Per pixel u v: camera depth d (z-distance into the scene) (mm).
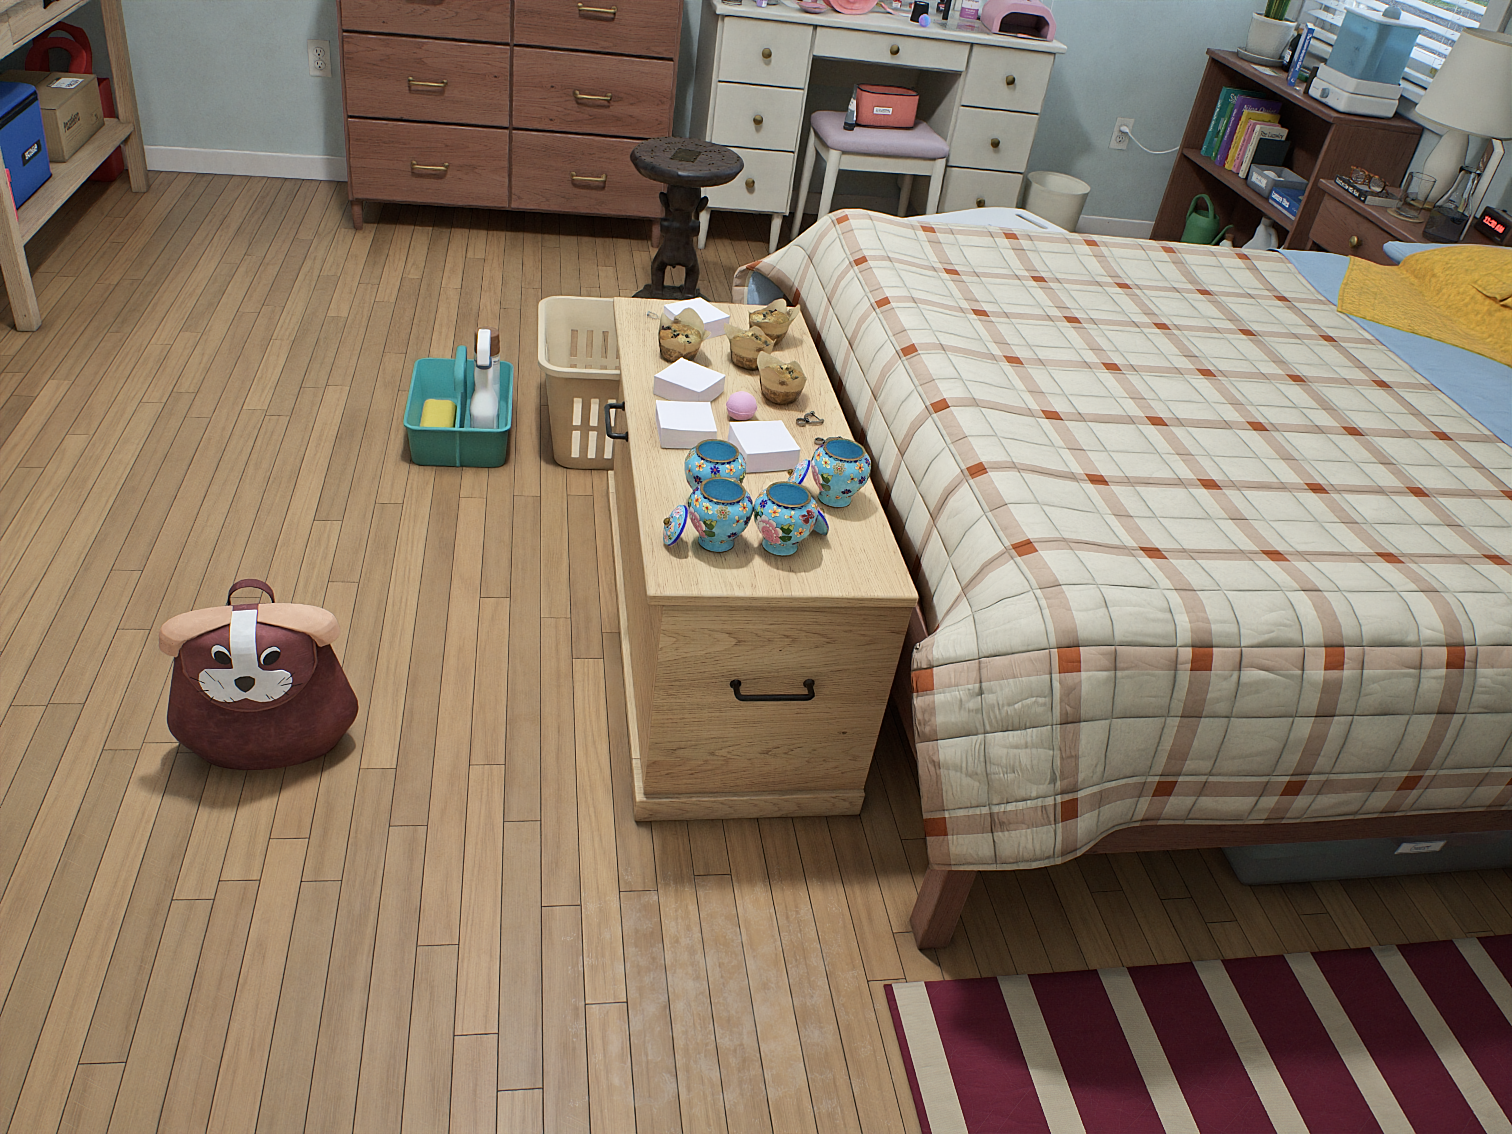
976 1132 1454
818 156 4054
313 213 3590
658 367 2052
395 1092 1401
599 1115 1414
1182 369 2053
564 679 2039
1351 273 2585
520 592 2217
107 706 1840
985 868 1463
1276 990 1689
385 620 2100
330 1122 1359
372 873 1656
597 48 3280
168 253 3228
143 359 2737
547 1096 1424
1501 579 1584
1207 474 1744
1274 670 1432
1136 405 1906
